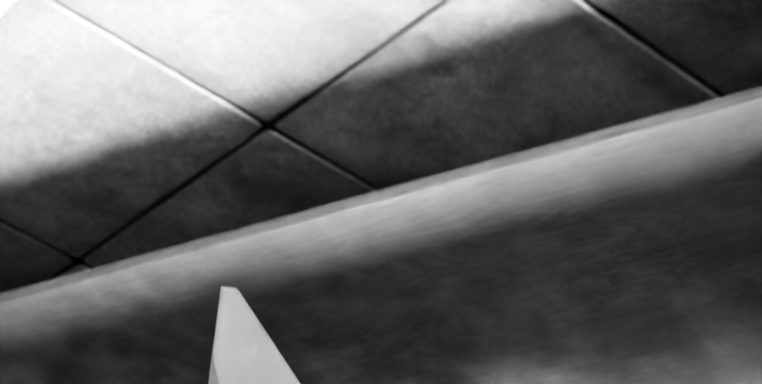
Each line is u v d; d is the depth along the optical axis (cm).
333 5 142.2
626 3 138.7
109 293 147.8
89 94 154.2
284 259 141.3
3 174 164.7
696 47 141.8
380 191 134.6
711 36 140.6
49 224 170.3
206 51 148.1
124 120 156.5
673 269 137.1
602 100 147.9
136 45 148.4
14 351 156.7
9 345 156.0
